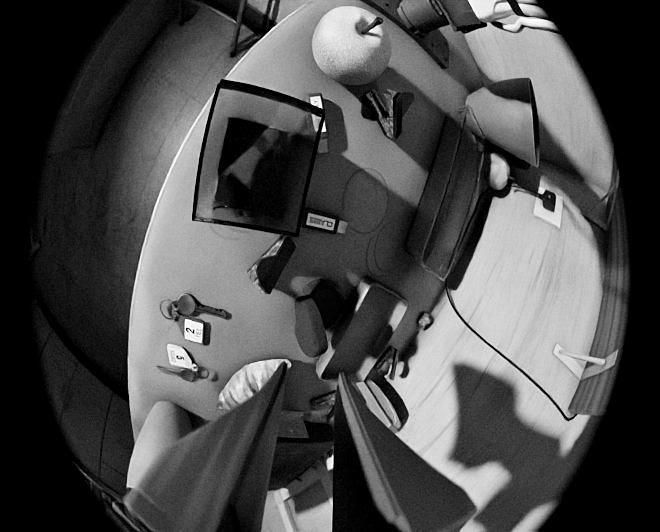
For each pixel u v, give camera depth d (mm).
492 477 139
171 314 175
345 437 61
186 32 351
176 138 571
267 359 254
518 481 86
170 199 141
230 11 400
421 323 376
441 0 75
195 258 172
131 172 497
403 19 140
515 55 115
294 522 342
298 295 240
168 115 508
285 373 79
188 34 364
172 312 172
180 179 140
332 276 252
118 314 626
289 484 424
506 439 161
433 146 250
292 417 326
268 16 440
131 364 157
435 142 249
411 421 329
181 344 191
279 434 276
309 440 308
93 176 345
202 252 174
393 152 226
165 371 186
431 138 244
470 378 279
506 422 178
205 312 192
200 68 490
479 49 189
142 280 146
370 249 263
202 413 238
